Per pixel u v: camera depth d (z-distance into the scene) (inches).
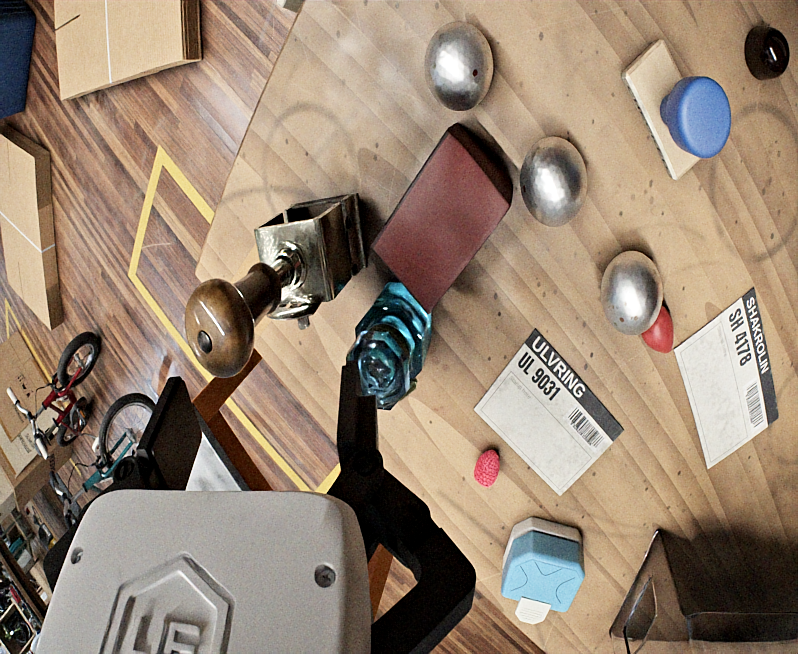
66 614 3.20
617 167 9.04
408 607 4.19
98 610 3.25
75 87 52.62
